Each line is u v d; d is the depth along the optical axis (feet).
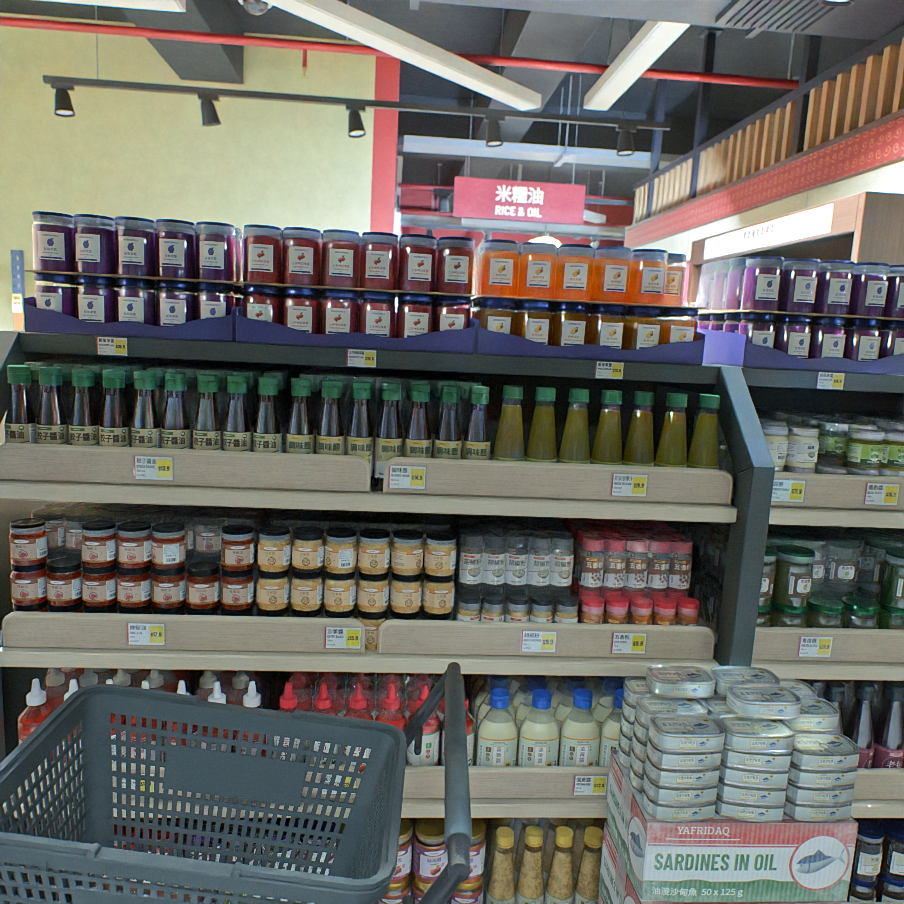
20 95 14.953
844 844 3.785
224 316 4.382
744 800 3.717
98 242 4.294
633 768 3.967
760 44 14.327
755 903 3.804
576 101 18.353
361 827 3.719
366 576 4.345
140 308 4.365
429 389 4.240
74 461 4.046
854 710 4.813
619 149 12.628
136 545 4.217
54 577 4.208
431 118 18.613
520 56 12.879
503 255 4.454
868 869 4.903
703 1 8.122
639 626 4.450
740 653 4.338
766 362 4.659
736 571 4.308
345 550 4.304
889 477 4.408
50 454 4.031
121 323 4.347
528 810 4.535
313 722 3.764
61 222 4.454
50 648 4.219
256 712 3.769
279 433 4.211
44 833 3.275
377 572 4.338
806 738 3.847
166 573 4.249
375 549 4.312
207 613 4.314
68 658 4.177
